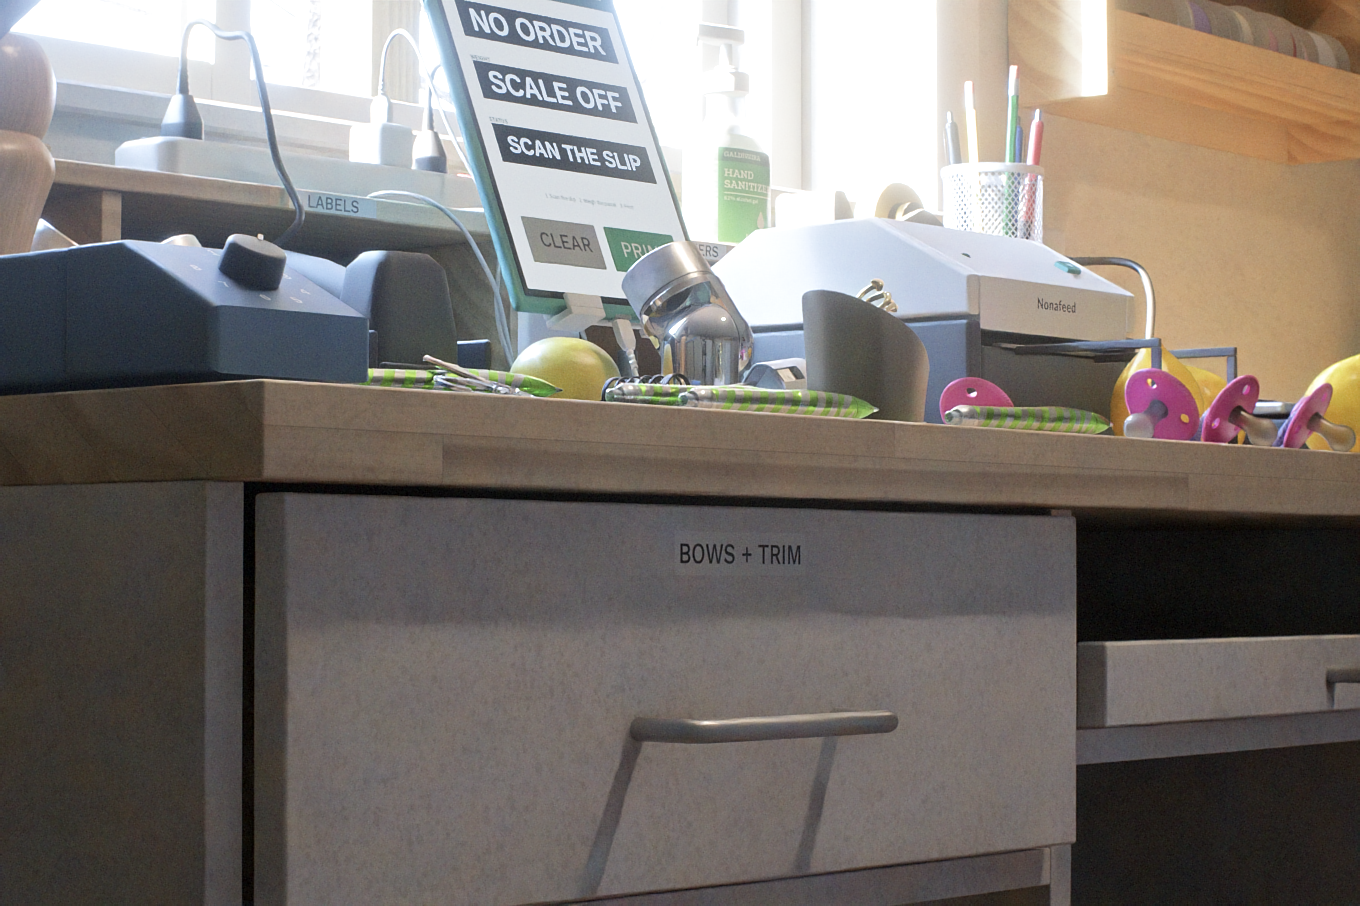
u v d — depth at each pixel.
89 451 1.127
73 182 1.664
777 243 1.895
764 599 1.281
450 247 1.962
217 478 1.078
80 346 1.157
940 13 2.587
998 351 1.816
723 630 1.261
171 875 1.087
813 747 1.303
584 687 1.198
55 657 1.137
